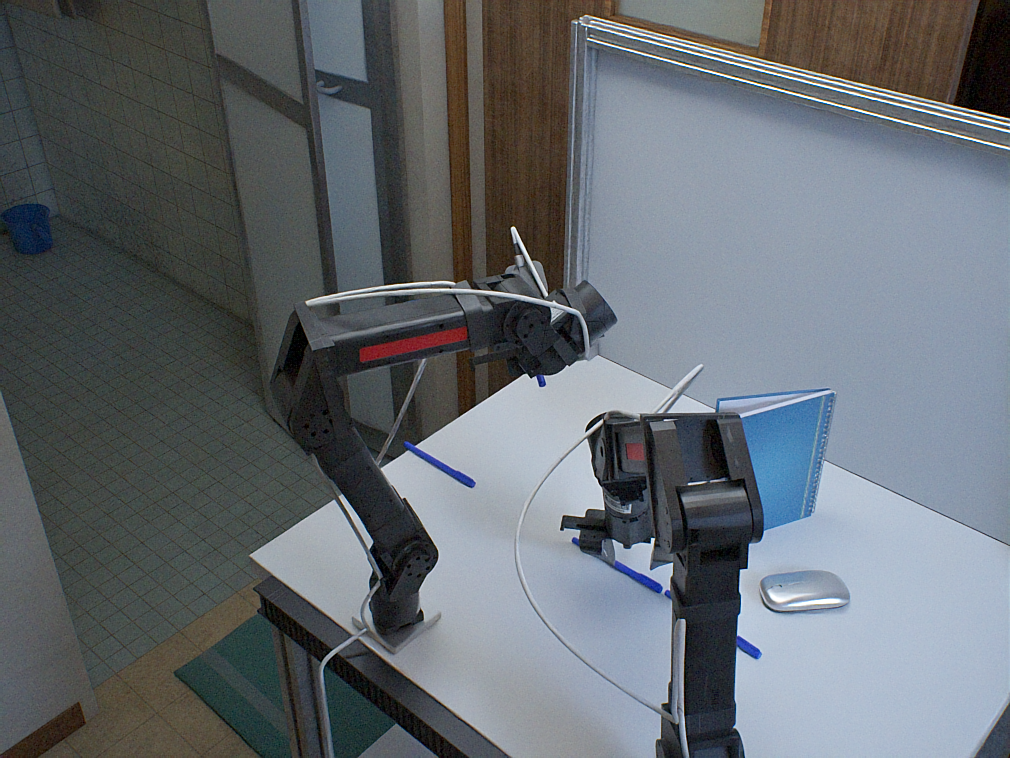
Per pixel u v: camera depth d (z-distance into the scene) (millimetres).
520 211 2349
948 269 1409
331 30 2321
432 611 1400
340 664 1375
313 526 1546
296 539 1525
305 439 1145
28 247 3792
